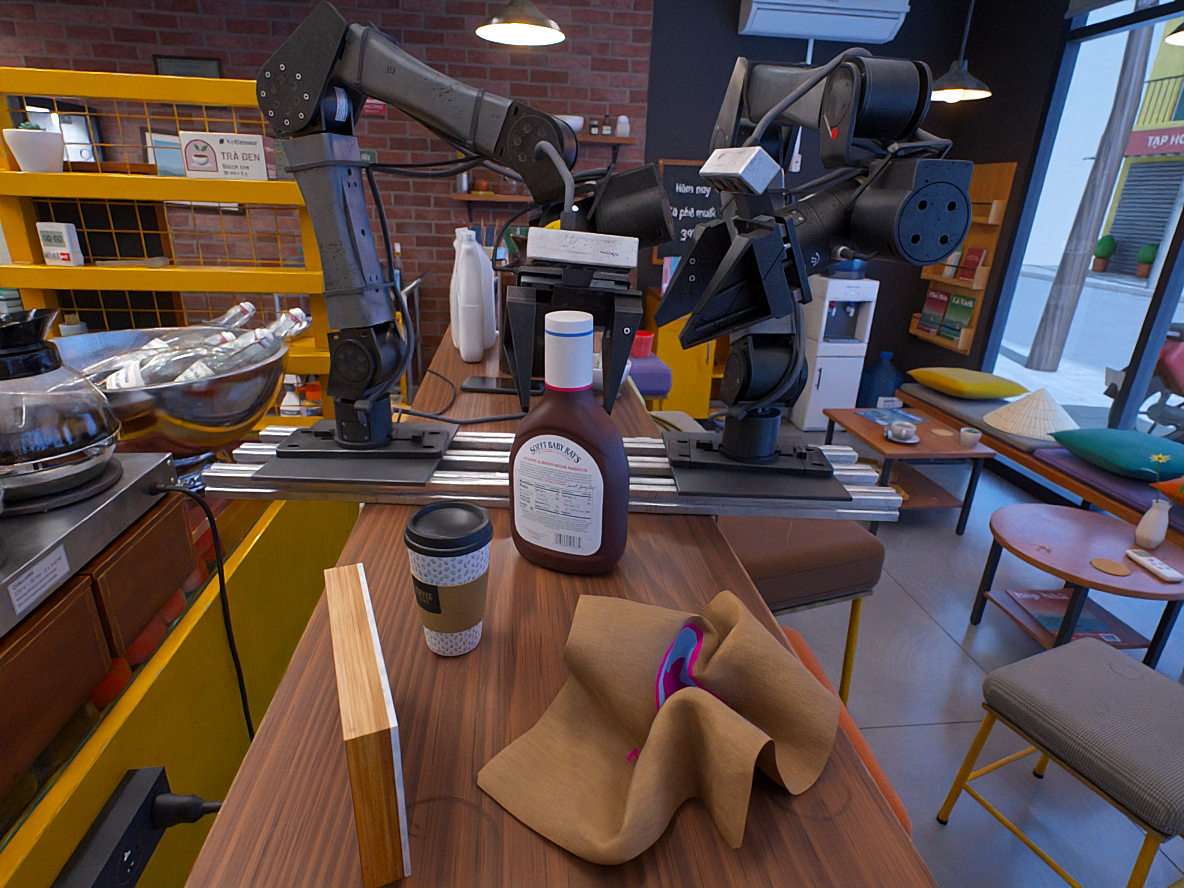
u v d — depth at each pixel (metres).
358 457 0.748
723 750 0.345
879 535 2.886
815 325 3.952
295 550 1.072
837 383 4.026
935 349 4.104
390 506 0.719
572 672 0.424
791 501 0.717
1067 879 1.291
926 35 3.723
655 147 3.780
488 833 0.357
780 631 0.534
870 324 3.910
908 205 0.448
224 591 0.797
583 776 0.378
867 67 0.483
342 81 0.615
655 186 0.584
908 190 0.448
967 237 3.791
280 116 0.629
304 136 0.636
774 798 0.385
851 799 0.386
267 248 3.748
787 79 0.598
